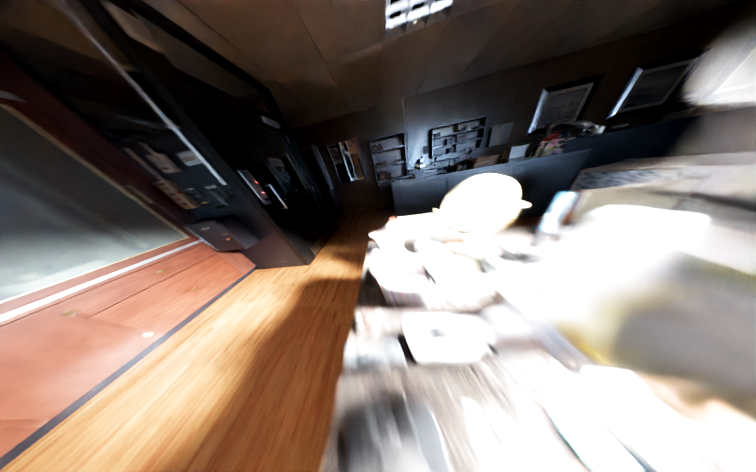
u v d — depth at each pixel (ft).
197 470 1.852
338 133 9.775
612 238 0.592
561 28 5.346
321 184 12.124
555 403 0.645
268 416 2.185
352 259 5.861
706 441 0.515
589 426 0.565
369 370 0.868
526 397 0.674
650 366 0.258
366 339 1.032
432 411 0.684
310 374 2.575
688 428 0.542
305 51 4.311
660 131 5.290
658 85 7.464
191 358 3.230
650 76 7.293
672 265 0.357
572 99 7.984
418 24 4.235
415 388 0.764
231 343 3.394
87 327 2.812
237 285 5.591
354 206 13.319
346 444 0.642
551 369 0.741
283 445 1.914
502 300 1.120
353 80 6.038
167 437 2.169
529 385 0.705
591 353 0.295
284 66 4.699
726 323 0.214
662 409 0.586
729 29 6.366
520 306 0.483
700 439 0.520
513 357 0.459
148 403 2.601
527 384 0.709
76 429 2.442
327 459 0.616
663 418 0.569
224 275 5.112
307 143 10.279
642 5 4.995
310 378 2.522
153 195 3.902
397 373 0.832
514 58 6.656
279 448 1.898
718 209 0.206
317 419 2.072
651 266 0.380
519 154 5.025
